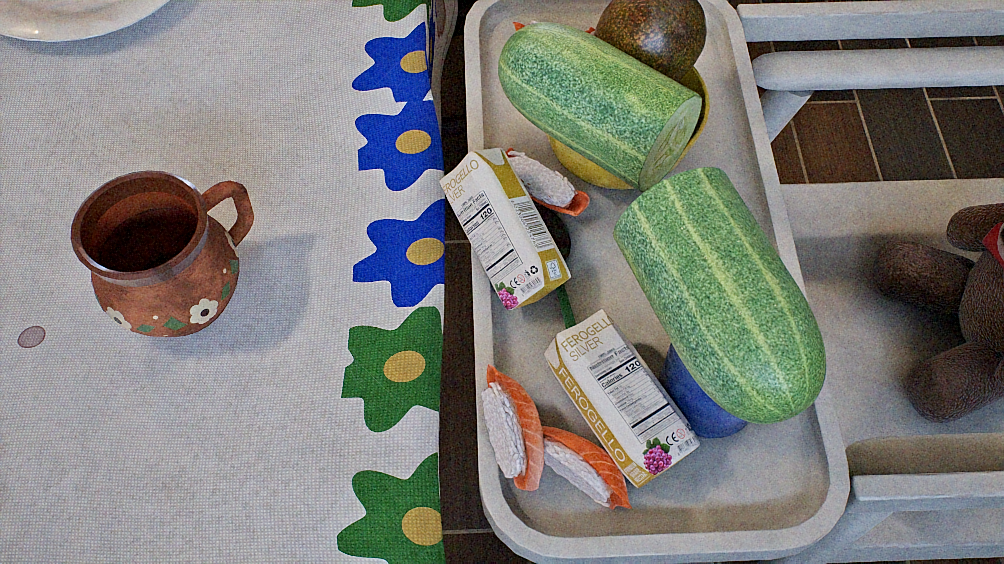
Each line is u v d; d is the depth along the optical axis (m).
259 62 0.741
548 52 0.574
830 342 0.849
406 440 0.565
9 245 0.652
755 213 0.671
